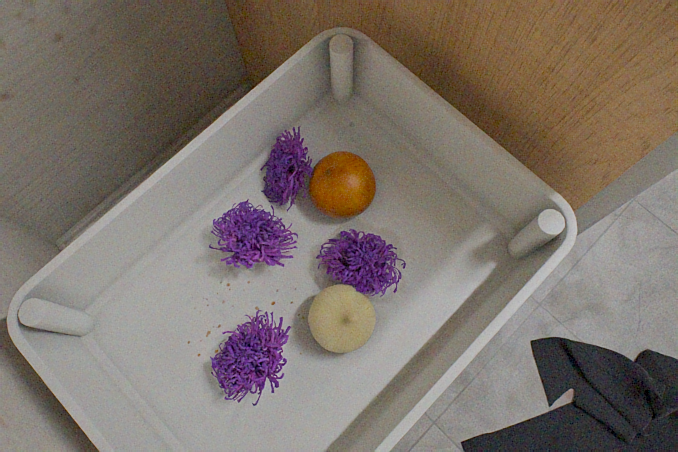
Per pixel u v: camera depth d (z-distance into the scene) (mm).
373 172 535
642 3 314
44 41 647
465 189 524
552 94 427
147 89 845
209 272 507
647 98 360
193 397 473
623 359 991
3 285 587
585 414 973
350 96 555
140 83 823
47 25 635
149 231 488
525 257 494
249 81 1049
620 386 978
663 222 1092
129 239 475
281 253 512
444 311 493
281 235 491
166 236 513
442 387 397
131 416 448
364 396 472
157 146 973
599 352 1011
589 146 439
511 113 486
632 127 389
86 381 435
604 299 1047
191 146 458
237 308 496
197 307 497
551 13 370
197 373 480
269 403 471
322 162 493
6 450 357
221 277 505
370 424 460
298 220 521
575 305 1044
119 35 726
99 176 910
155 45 790
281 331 460
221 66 946
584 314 1039
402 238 514
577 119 426
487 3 409
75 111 764
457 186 528
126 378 479
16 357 476
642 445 965
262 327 462
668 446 963
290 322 492
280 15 712
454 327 487
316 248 513
